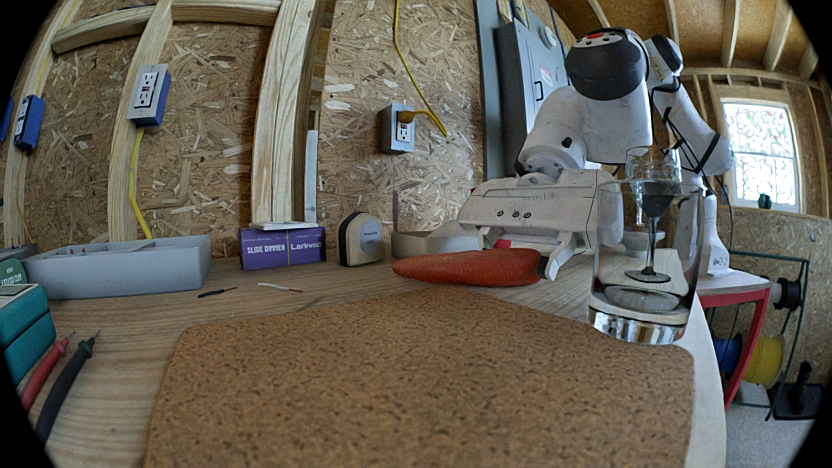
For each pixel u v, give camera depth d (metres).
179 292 0.188
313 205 3.249
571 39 1.446
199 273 0.205
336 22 0.451
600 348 0.117
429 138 0.650
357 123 0.523
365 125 0.535
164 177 0.347
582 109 0.272
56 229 0.153
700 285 0.361
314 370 0.107
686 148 0.461
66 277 0.084
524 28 0.747
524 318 0.170
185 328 0.125
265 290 0.227
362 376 0.106
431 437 0.071
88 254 0.141
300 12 0.403
